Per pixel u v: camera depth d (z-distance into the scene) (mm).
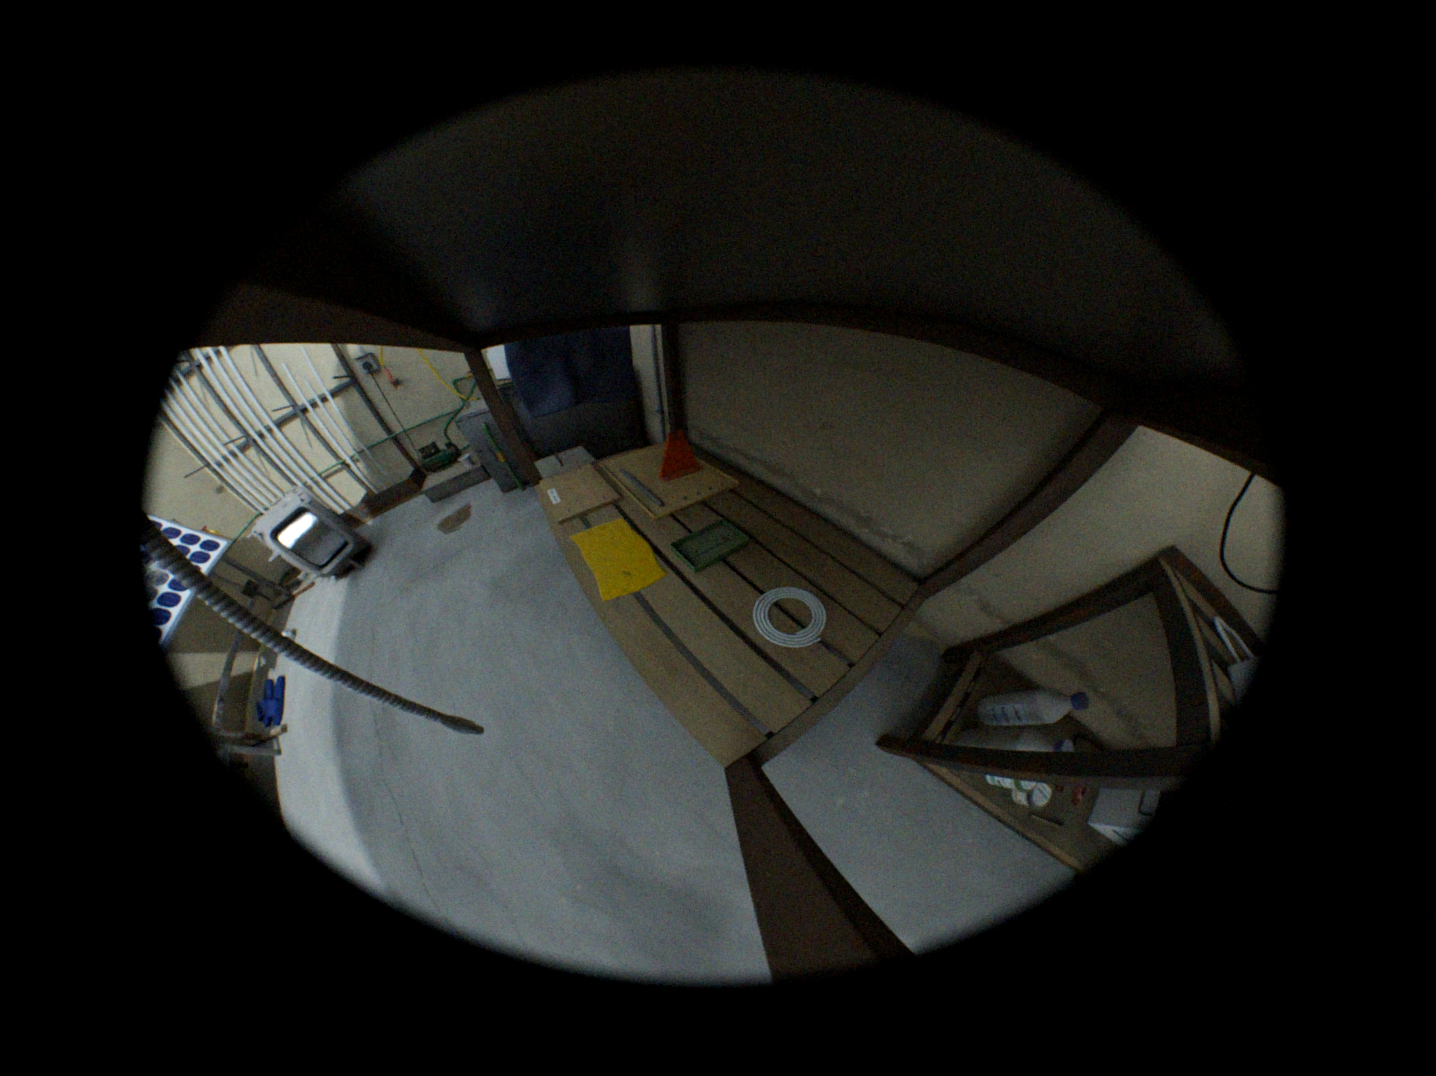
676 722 466
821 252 105
